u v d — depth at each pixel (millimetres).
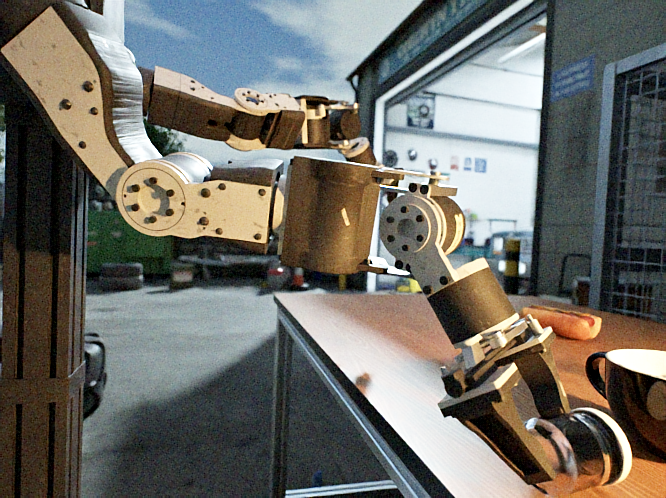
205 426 2179
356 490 1306
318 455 1944
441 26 5418
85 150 333
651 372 435
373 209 357
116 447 1933
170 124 658
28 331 450
